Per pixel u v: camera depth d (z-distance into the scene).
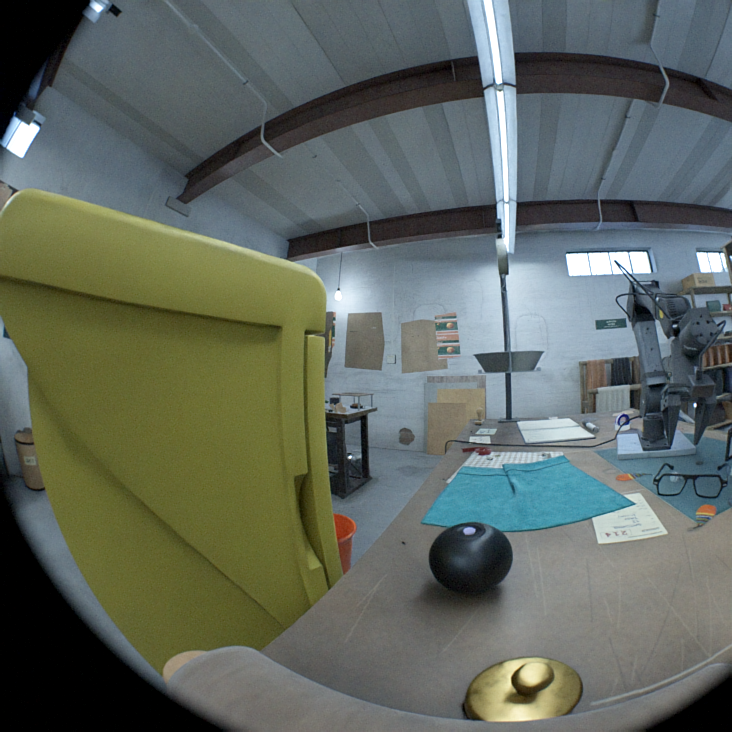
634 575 0.160
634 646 0.067
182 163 1.798
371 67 1.362
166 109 1.131
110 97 0.641
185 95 1.107
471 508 0.401
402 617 0.157
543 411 3.305
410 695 0.063
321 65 1.278
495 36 0.874
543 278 3.622
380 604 0.174
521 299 3.643
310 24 0.942
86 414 0.154
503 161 1.845
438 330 3.812
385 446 3.689
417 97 1.380
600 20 0.830
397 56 1.292
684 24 0.553
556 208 2.988
